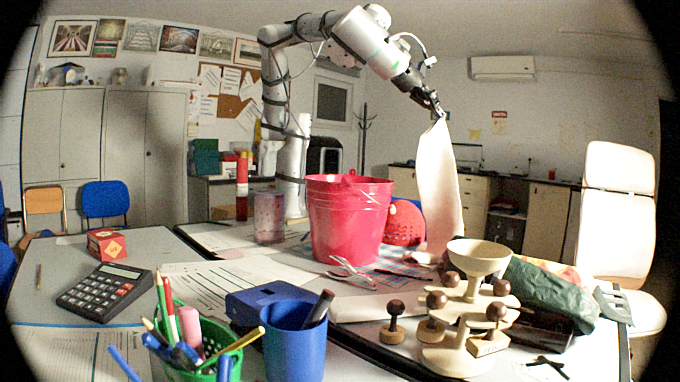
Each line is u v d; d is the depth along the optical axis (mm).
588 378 293
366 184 768
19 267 482
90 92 1912
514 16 2194
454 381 365
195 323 324
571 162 2883
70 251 677
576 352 368
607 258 1177
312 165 3090
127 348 353
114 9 2021
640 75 2024
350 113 4720
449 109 3956
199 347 329
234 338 321
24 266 493
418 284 719
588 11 1594
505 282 421
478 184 3194
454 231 855
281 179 1305
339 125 4652
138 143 2328
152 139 2420
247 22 2948
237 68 3324
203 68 3028
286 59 1130
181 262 755
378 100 4746
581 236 1207
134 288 519
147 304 511
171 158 2579
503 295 415
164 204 2580
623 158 1160
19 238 1473
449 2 2239
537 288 465
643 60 1879
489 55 3433
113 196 2012
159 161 2498
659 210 5823
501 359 400
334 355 437
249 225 1203
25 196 1500
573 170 2872
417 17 2681
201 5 2385
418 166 867
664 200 5659
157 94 2380
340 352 446
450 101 3933
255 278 702
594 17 1636
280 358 335
